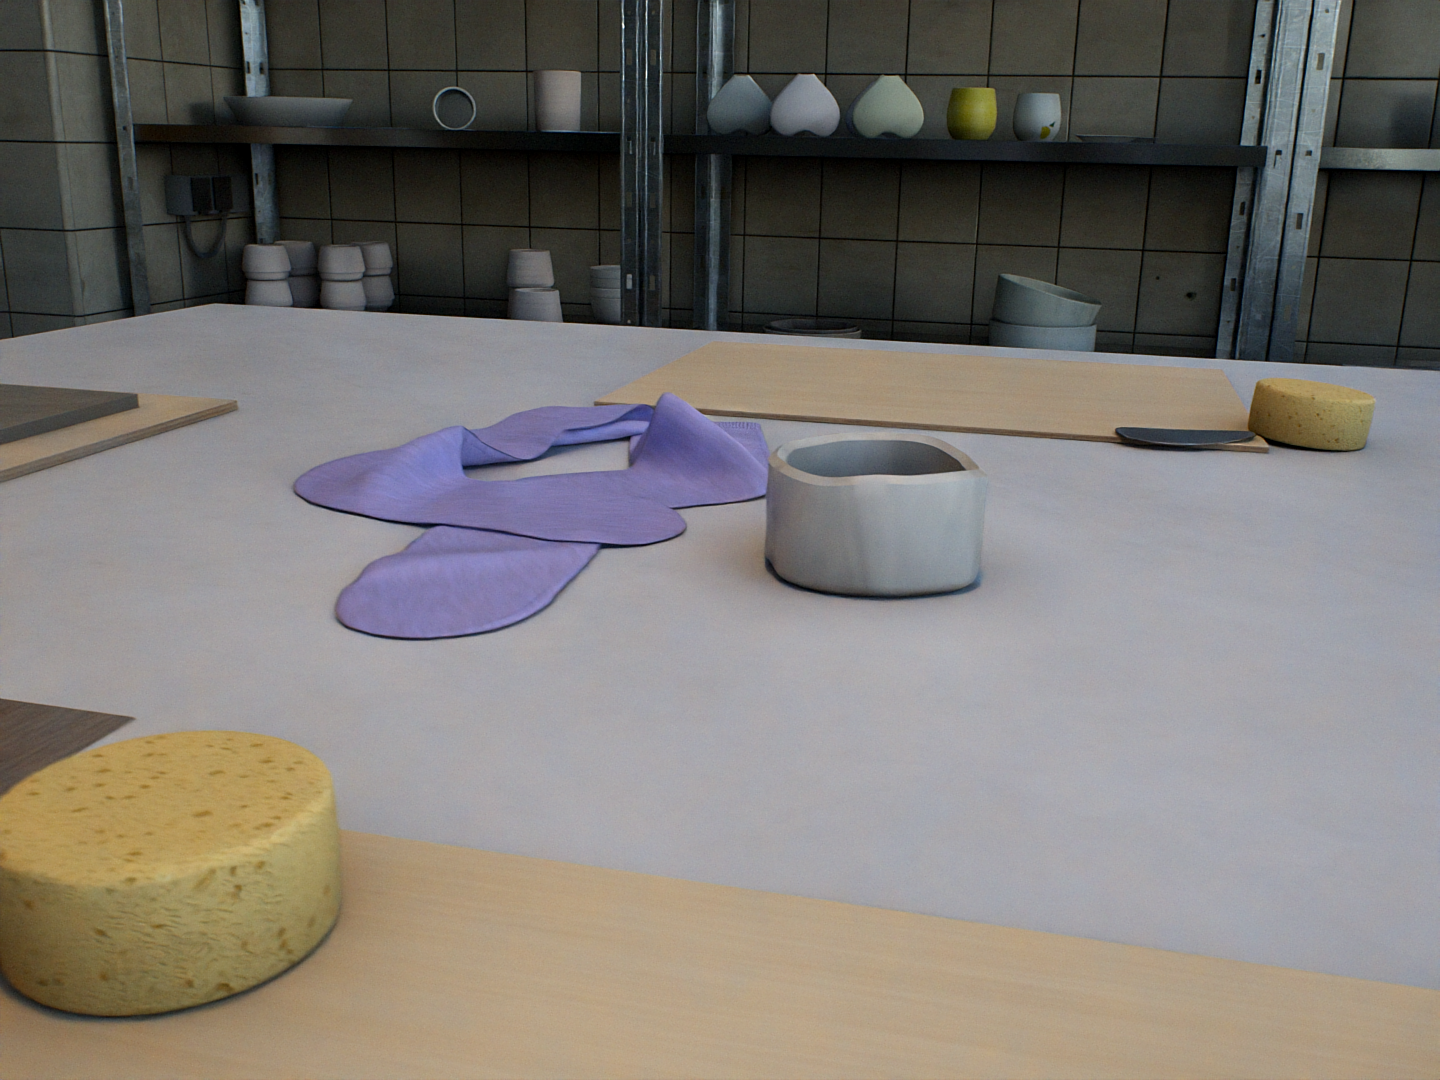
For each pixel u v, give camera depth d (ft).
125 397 2.576
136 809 0.874
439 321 4.074
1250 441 2.553
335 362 3.302
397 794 1.143
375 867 1.003
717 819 1.112
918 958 0.905
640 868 1.035
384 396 2.885
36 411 2.425
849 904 0.967
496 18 8.919
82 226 8.106
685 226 8.962
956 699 1.364
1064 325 7.513
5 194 8.057
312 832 0.879
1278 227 6.672
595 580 1.709
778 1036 0.822
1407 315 8.003
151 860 0.814
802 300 8.893
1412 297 7.971
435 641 1.491
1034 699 1.368
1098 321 8.455
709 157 8.687
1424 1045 0.827
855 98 7.886
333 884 0.917
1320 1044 0.826
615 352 3.550
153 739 0.975
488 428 2.534
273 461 2.293
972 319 8.650
